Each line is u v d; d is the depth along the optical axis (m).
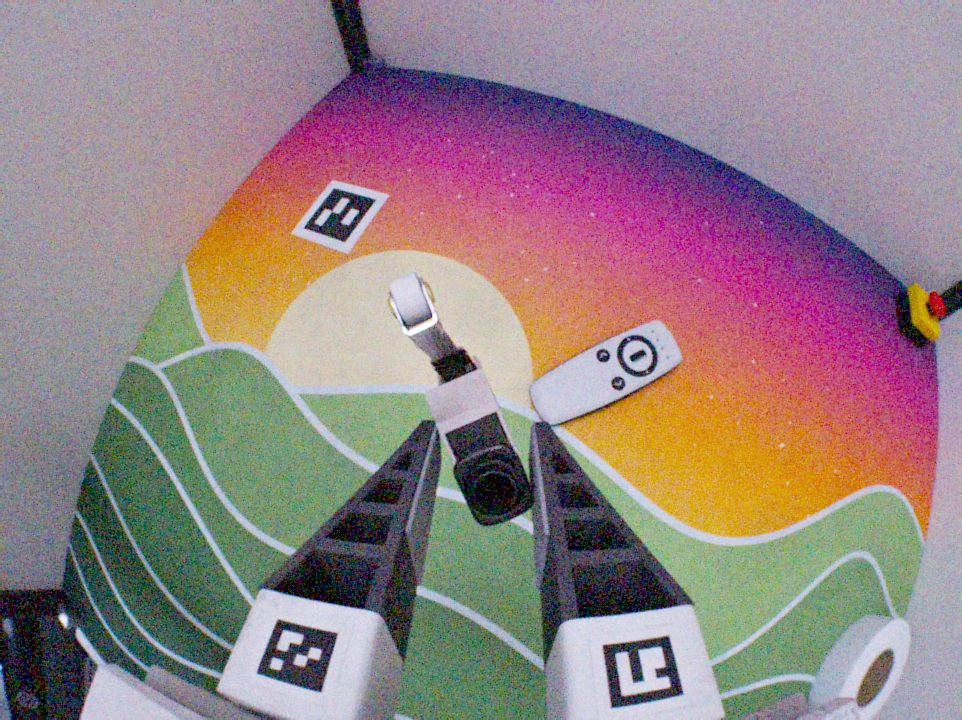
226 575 0.295
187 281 0.406
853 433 0.317
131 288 0.347
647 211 0.413
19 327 0.198
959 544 0.179
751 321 0.366
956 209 0.212
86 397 0.315
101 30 0.144
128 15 0.160
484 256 0.396
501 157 0.444
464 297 0.381
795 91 0.286
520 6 0.364
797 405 0.333
